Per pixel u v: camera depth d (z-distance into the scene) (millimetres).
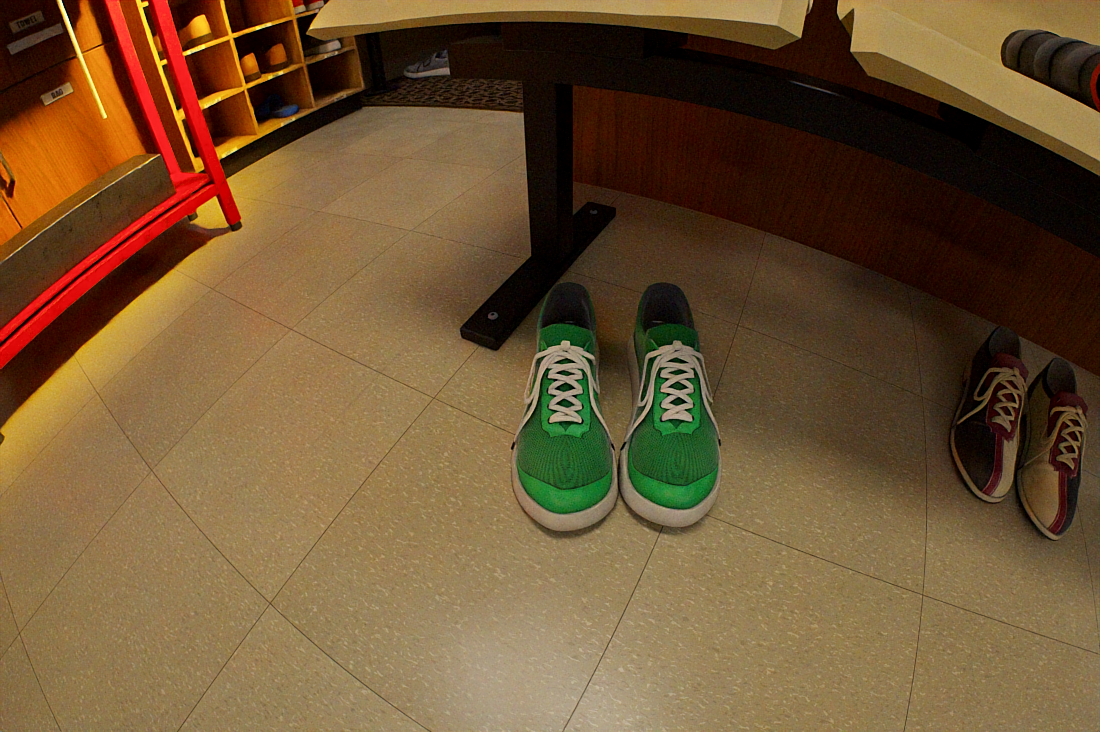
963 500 436
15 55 444
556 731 322
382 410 551
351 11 324
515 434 527
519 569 422
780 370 586
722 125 728
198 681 320
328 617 381
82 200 588
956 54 171
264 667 341
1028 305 599
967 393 526
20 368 634
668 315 590
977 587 363
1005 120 169
